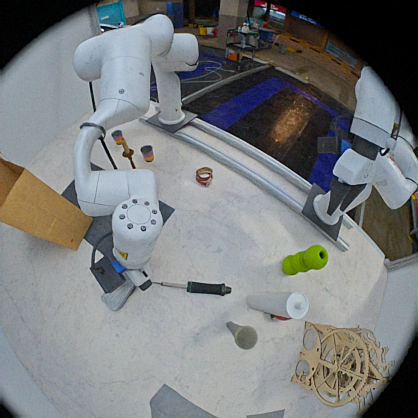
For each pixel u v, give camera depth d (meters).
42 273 0.479
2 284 0.457
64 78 0.530
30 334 0.404
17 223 0.273
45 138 0.678
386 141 0.130
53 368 0.372
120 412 0.339
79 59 0.158
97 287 0.470
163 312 0.449
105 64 0.165
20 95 0.405
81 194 0.211
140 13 3.865
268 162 0.601
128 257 0.258
